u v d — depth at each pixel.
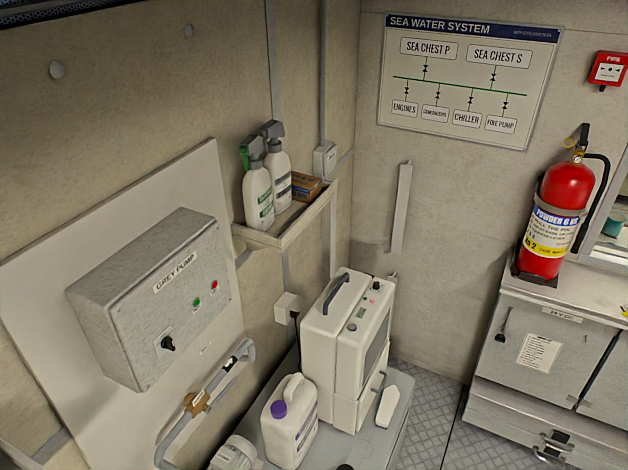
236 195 1.192
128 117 0.809
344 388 1.373
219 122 1.046
